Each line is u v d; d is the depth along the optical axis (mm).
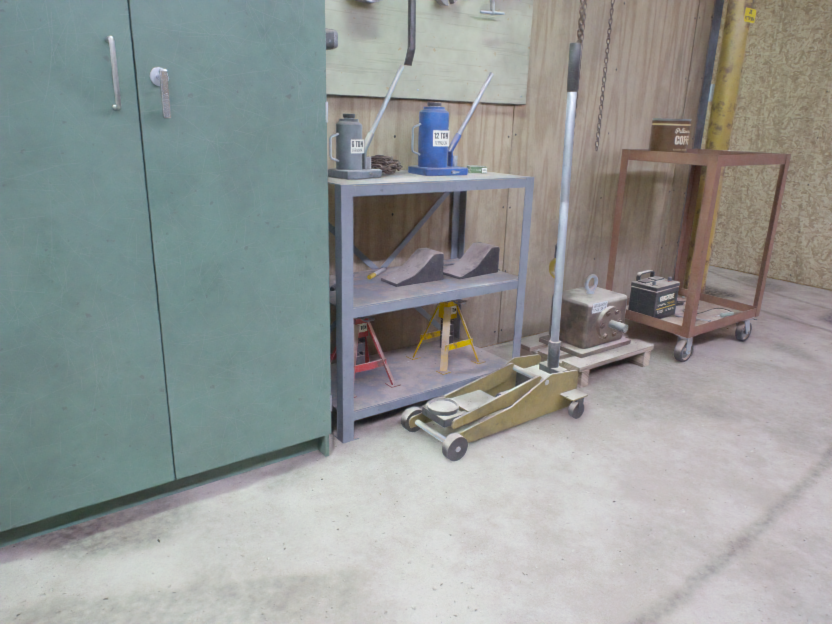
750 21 2988
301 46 1488
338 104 2081
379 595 1331
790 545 1529
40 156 1235
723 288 3972
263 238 1555
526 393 2035
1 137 1191
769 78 4090
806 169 3993
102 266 1353
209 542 1480
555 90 2651
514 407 2009
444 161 2090
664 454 1937
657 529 1575
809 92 3913
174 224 1420
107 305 1380
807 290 3983
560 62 2627
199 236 1460
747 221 4344
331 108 2070
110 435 1456
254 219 1529
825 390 2451
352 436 1960
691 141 3336
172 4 1304
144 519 1557
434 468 1822
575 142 2806
